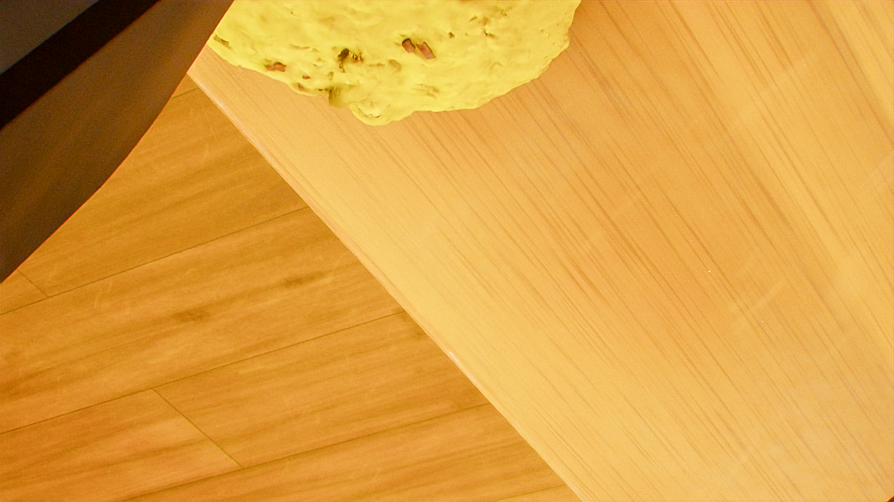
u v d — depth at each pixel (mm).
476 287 407
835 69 341
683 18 335
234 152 1677
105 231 1793
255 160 1683
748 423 438
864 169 362
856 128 353
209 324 1900
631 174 371
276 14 318
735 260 389
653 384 429
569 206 381
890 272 387
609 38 341
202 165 1697
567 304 408
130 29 68
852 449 442
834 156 360
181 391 2008
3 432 2121
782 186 369
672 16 335
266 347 1922
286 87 361
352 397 1980
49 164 73
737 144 360
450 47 318
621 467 460
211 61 358
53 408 2066
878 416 430
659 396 433
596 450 455
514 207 383
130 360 1970
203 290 1853
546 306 409
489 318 415
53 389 2034
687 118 356
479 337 422
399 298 414
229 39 328
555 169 372
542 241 391
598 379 430
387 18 315
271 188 1713
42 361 1991
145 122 92
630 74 348
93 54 64
